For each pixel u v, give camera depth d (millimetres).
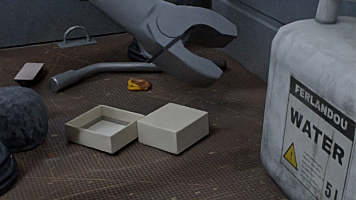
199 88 908
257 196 641
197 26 771
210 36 796
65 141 751
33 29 1073
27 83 921
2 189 636
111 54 1043
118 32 1146
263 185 661
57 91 894
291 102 590
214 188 655
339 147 518
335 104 513
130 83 909
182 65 759
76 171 685
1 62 1003
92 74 957
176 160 710
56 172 683
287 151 613
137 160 709
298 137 586
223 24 775
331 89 514
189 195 642
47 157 714
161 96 880
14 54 1039
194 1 1138
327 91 520
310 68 544
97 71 949
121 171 686
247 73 966
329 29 592
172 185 660
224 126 792
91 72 937
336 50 535
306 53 552
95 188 653
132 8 753
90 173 681
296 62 565
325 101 528
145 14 754
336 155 524
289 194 619
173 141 706
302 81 561
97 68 946
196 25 765
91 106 846
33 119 713
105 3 757
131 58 1008
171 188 654
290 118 596
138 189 652
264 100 870
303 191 593
